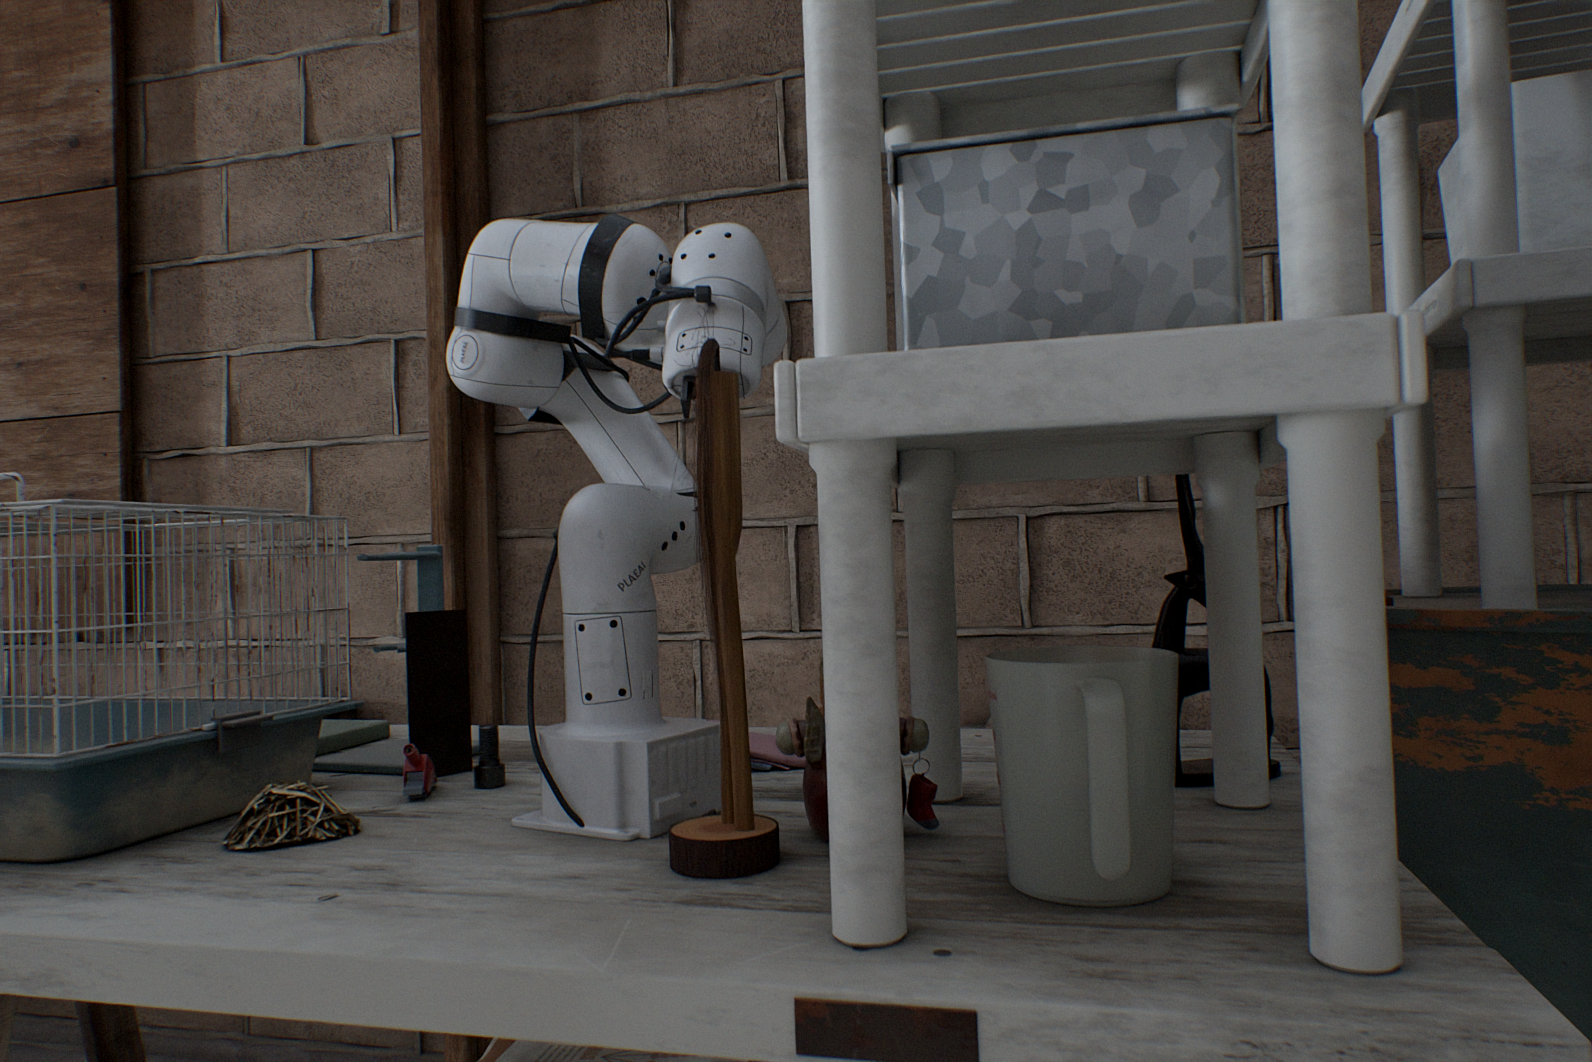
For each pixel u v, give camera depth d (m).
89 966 0.645
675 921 0.636
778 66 1.960
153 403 2.304
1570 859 0.900
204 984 0.624
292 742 1.023
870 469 0.588
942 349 0.562
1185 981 0.523
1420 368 0.507
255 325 2.242
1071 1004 0.502
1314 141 0.536
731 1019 0.542
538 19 2.086
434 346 2.028
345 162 2.192
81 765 0.796
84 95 2.296
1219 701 0.872
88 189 2.294
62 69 2.312
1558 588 1.346
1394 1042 0.466
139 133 2.315
